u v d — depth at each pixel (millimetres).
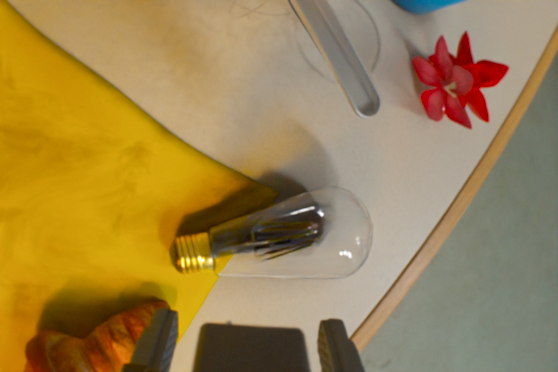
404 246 389
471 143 423
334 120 363
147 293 305
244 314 333
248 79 336
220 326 136
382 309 380
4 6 264
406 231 390
